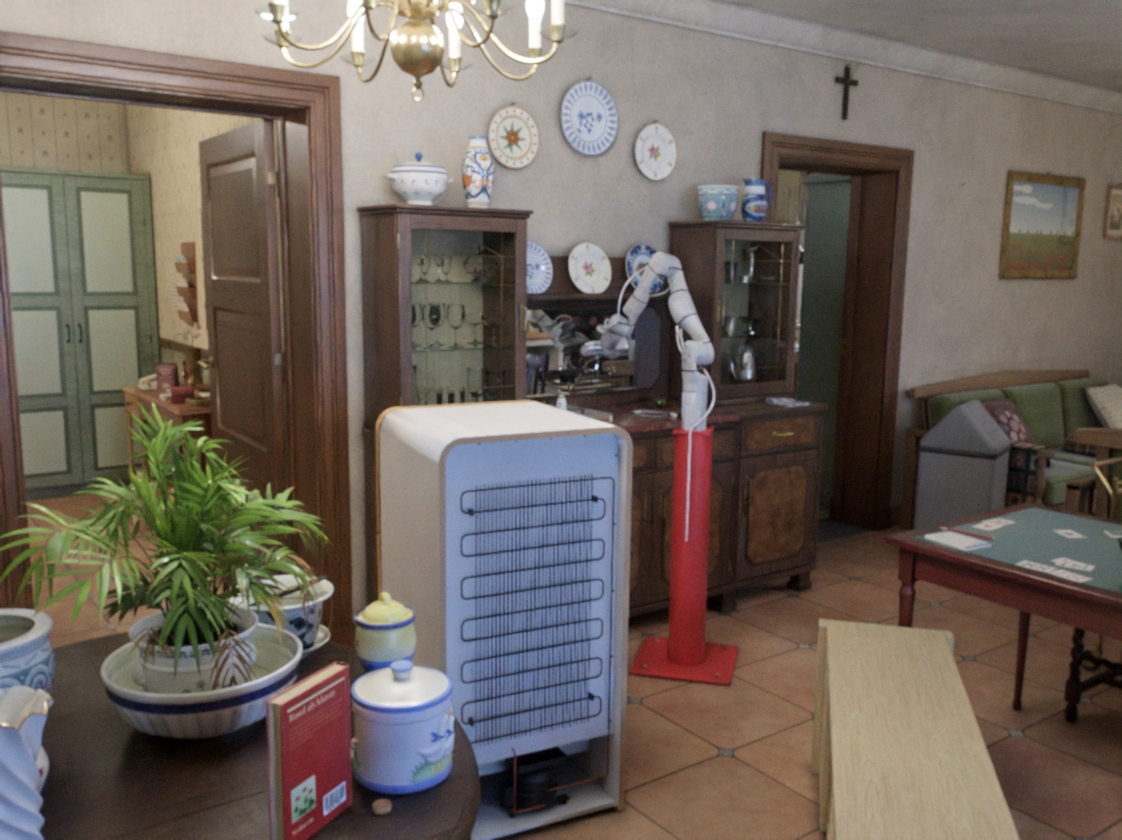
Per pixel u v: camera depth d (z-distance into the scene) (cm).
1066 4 444.4
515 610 256.7
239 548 174.0
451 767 154.2
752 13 456.3
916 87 547.3
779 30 472.5
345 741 142.0
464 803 145.2
